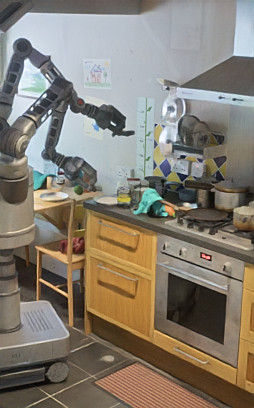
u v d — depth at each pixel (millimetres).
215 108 3972
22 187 3420
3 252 3608
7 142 3277
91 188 3871
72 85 3603
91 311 4209
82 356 4027
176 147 4022
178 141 4024
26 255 5406
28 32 5189
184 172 4187
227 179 3985
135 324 3920
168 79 4206
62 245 4441
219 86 3359
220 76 3425
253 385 3331
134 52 4384
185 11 4011
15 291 3698
